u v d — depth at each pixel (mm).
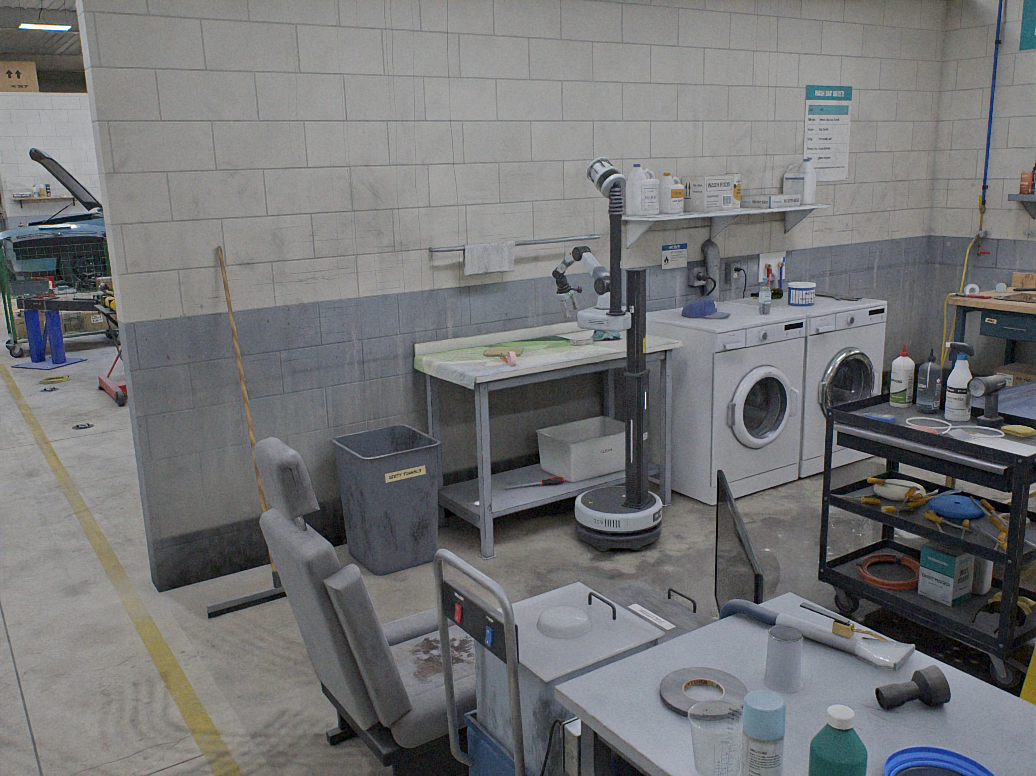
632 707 1769
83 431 6734
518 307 4901
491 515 4339
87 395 7829
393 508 4169
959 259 6633
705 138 5418
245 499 4254
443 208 4549
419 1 4287
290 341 4237
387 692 2524
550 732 2033
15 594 4136
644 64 5074
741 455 4971
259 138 3996
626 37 4974
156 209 3816
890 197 6473
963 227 6572
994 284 6446
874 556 3838
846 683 1829
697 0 5199
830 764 1344
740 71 5476
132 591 4131
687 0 5160
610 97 4987
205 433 4096
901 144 6435
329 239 4253
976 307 5834
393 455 4107
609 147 5043
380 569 4208
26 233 9401
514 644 1993
